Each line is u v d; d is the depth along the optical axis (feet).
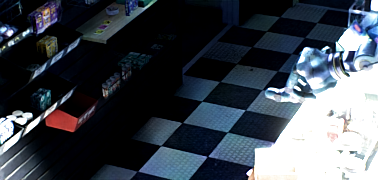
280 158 9.745
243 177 16.184
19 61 13.421
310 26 22.144
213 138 17.427
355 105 11.991
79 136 15.598
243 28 22.113
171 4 18.137
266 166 9.755
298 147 10.619
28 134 14.053
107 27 14.832
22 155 14.005
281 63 20.323
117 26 14.861
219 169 16.435
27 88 13.761
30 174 14.331
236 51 20.936
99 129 16.244
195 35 21.793
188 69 20.140
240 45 21.229
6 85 13.240
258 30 21.987
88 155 16.038
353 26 12.696
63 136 15.082
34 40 13.692
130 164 16.645
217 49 21.054
